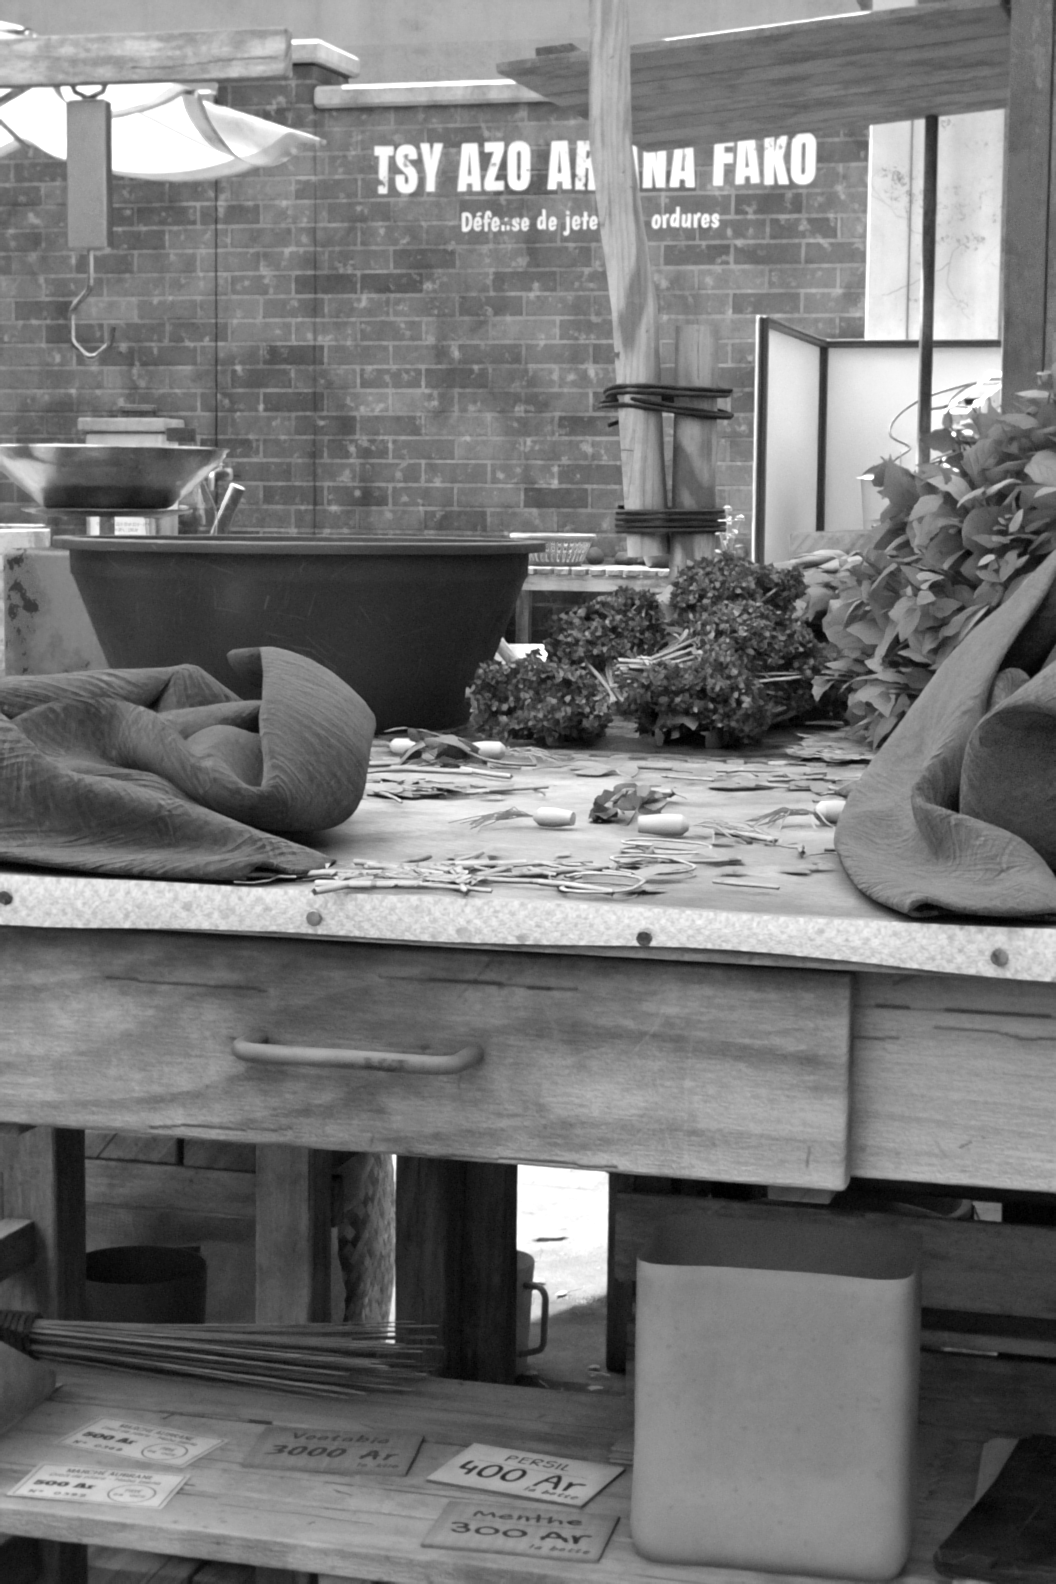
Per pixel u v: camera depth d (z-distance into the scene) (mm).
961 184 6973
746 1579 1312
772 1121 1253
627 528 3055
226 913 1288
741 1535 1319
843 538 4104
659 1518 1325
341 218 9010
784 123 4968
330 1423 1527
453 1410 1551
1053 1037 1231
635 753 1972
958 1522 1389
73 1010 1347
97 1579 2202
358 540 2390
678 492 3036
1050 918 1197
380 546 2026
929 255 5026
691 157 8663
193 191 9145
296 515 9155
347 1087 1310
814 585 2503
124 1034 1341
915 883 1261
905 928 1201
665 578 8231
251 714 1460
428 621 2084
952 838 1303
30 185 9308
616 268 3013
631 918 1234
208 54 2486
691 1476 1322
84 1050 1348
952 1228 1944
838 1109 1244
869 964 1208
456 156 8879
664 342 8750
